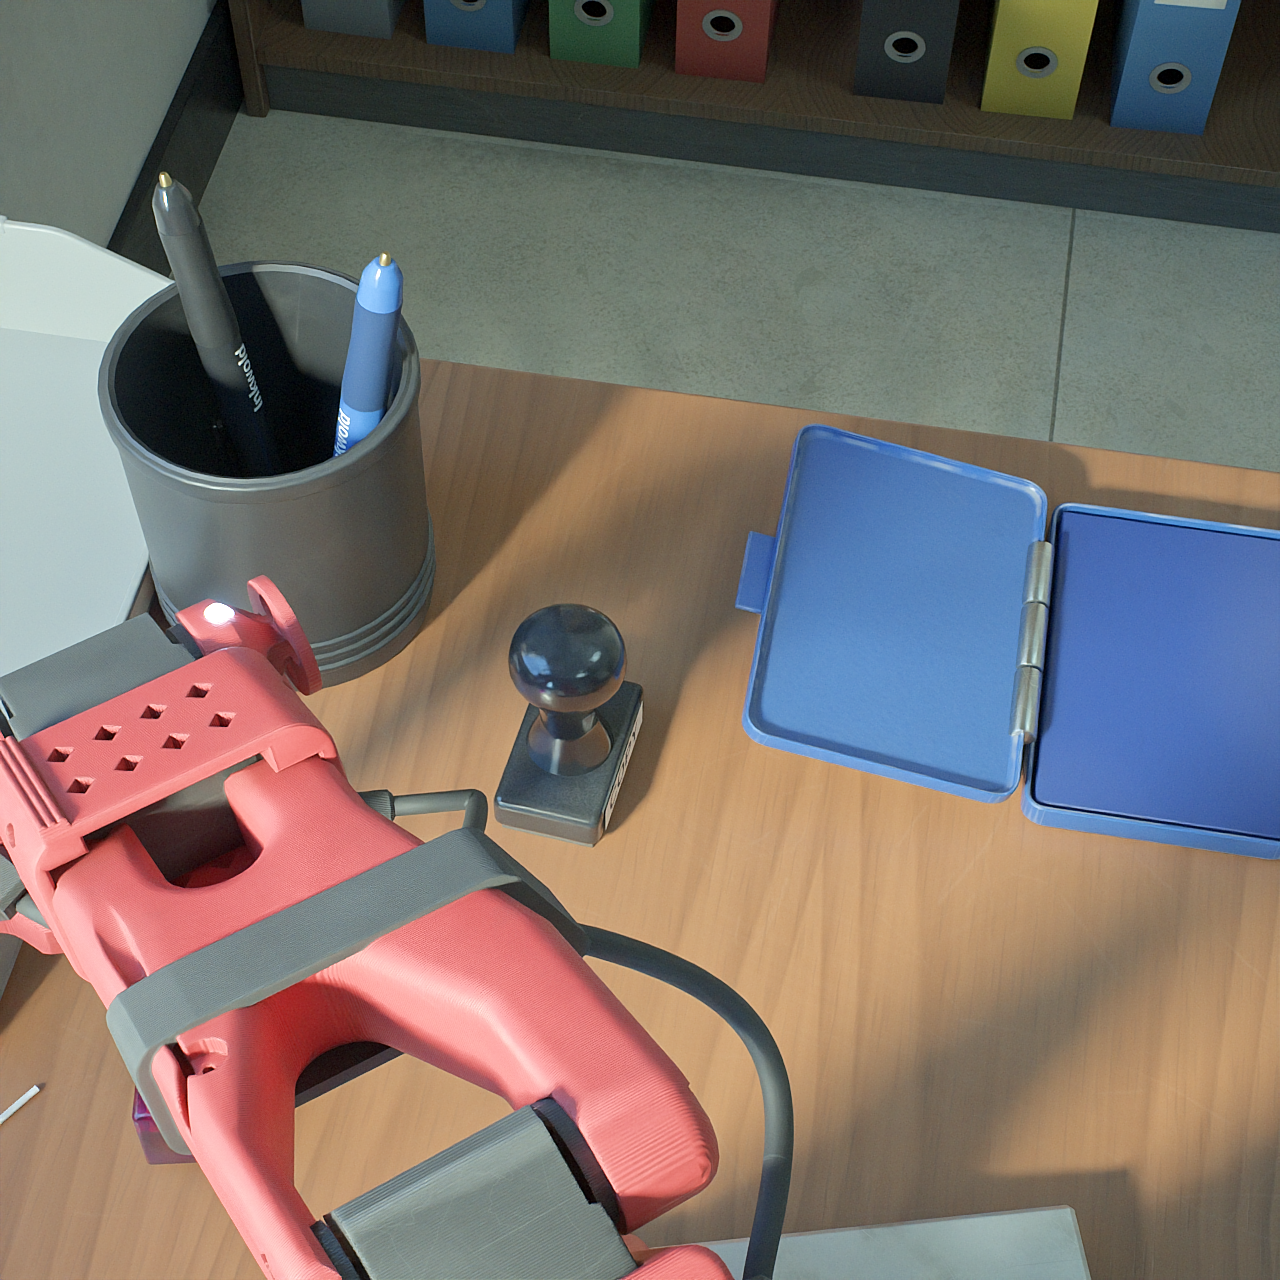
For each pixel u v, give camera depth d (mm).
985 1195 576
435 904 343
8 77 1459
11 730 393
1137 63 1743
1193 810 631
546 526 700
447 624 678
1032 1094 592
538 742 626
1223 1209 574
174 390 644
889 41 1766
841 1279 545
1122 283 1802
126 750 373
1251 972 613
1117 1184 578
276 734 371
